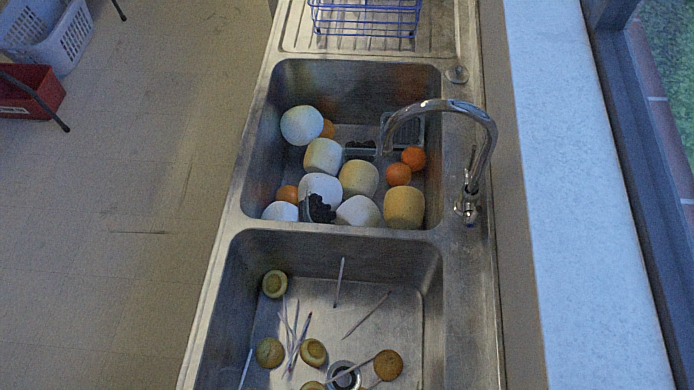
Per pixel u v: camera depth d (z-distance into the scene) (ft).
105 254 6.551
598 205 2.186
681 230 2.040
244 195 3.582
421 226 4.351
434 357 3.218
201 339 2.978
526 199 2.223
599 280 1.998
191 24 9.036
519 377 2.392
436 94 4.301
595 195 2.214
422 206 4.127
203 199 6.957
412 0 4.540
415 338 3.823
